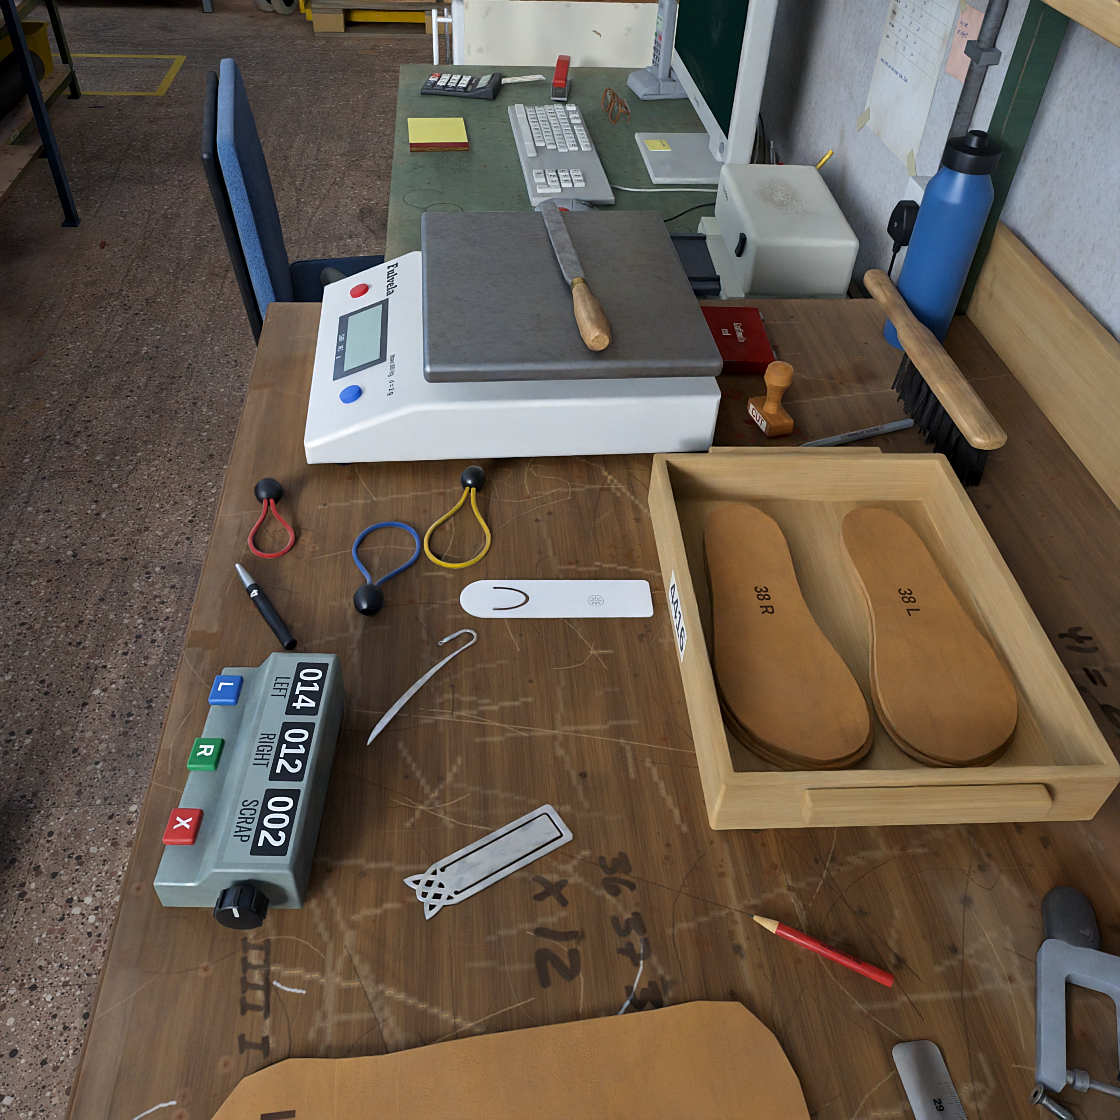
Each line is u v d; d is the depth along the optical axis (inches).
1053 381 37.88
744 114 59.32
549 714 26.86
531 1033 20.52
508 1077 19.87
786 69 71.23
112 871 60.38
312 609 29.37
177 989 21.06
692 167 68.74
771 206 51.14
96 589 77.80
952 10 47.44
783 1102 19.74
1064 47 38.97
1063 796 24.21
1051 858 24.24
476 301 34.55
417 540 31.57
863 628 29.42
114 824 62.73
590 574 30.96
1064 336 37.10
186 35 182.60
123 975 21.23
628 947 22.14
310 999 21.02
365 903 22.66
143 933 21.93
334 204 131.61
